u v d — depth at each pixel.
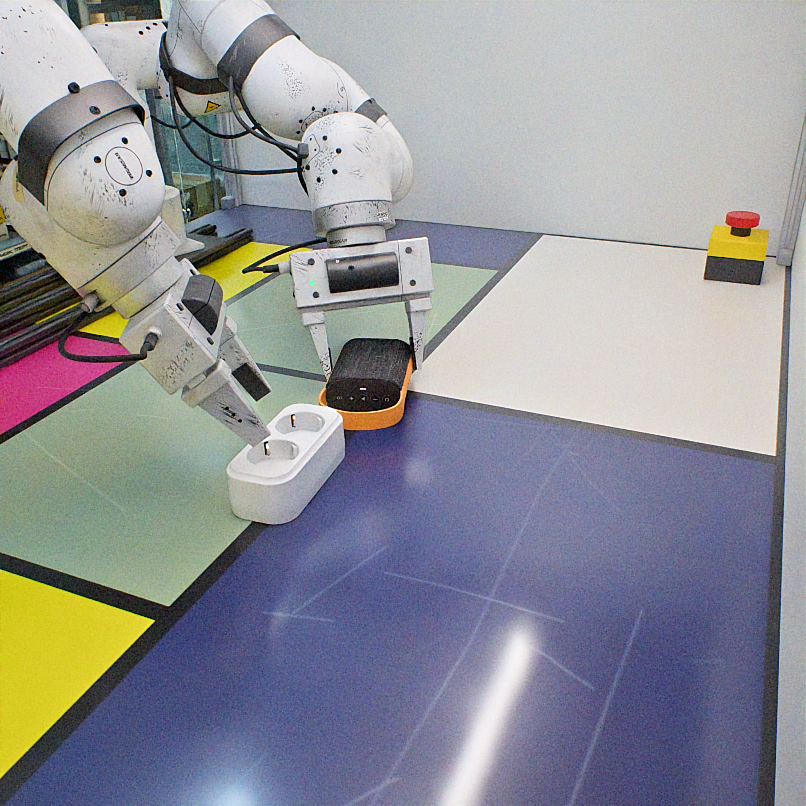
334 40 1.231
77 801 0.398
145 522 0.600
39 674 0.471
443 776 0.406
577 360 0.833
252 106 0.761
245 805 0.394
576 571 0.542
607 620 0.501
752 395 0.758
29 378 0.821
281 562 0.556
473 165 1.231
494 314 0.949
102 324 0.945
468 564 0.551
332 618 0.507
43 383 0.810
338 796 0.397
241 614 0.512
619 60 1.087
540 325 0.917
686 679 0.458
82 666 0.476
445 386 0.787
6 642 0.494
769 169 1.073
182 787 0.403
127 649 0.487
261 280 1.070
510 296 1.000
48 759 0.420
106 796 0.400
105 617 0.512
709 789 0.397
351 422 0.688
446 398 0.765
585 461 0.663
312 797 0.397
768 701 0.443
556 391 0.773
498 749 0.420
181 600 0.524
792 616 0.447
